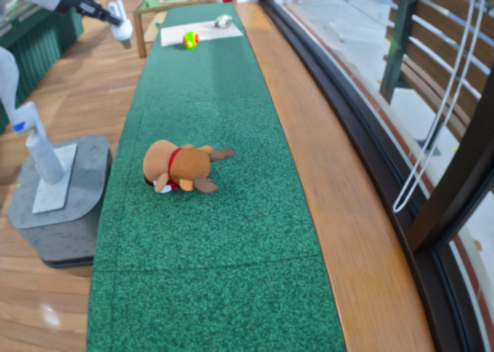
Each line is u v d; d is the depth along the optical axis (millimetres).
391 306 421
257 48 1084
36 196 924
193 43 1081
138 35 2230
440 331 357
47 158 893
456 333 347
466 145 310
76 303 958
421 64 836
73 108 1887
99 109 1848
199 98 827
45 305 930
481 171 308
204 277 470
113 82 2109
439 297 401
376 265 476
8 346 760
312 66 941
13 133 1736
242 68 957
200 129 728
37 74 2185
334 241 514
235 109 786
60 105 1936
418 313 404
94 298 431
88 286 1014
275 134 714
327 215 553
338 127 739
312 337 398
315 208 565
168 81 904
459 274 425
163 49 1103
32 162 1067
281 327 411
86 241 973
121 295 440
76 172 1021
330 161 653
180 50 1084
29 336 820
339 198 581
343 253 497
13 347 765
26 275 1009
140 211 559
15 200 920
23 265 1040
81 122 1755
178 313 426
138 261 486
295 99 824
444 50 692
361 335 392
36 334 834
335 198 581
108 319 409
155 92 859
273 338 400
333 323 411
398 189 571
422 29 772
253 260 492
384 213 553
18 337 803
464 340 328
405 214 527
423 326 386
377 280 456
